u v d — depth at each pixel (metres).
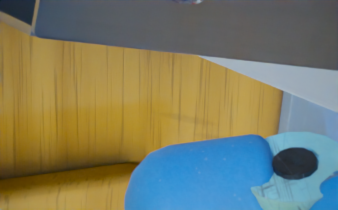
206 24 0.123
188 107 0.247
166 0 0.118
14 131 0.218
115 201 0.227
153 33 0.118
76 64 0.223
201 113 0.251
